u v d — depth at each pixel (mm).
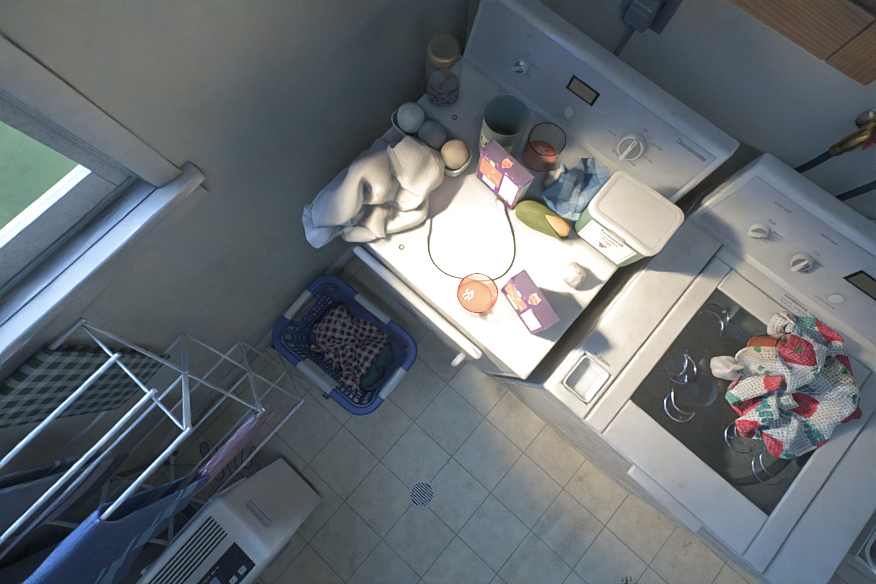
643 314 928
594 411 886
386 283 1172
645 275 945
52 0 505
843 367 845
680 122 841
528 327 907
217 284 1202
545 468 1726
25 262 752
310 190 1247
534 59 947
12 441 992
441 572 1655
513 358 913
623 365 907
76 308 838
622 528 1679
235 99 803
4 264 726
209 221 987
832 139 827
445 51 879
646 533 1675
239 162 929
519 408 1773
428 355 1821
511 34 944
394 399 1786
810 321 903
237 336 1553
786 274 912
